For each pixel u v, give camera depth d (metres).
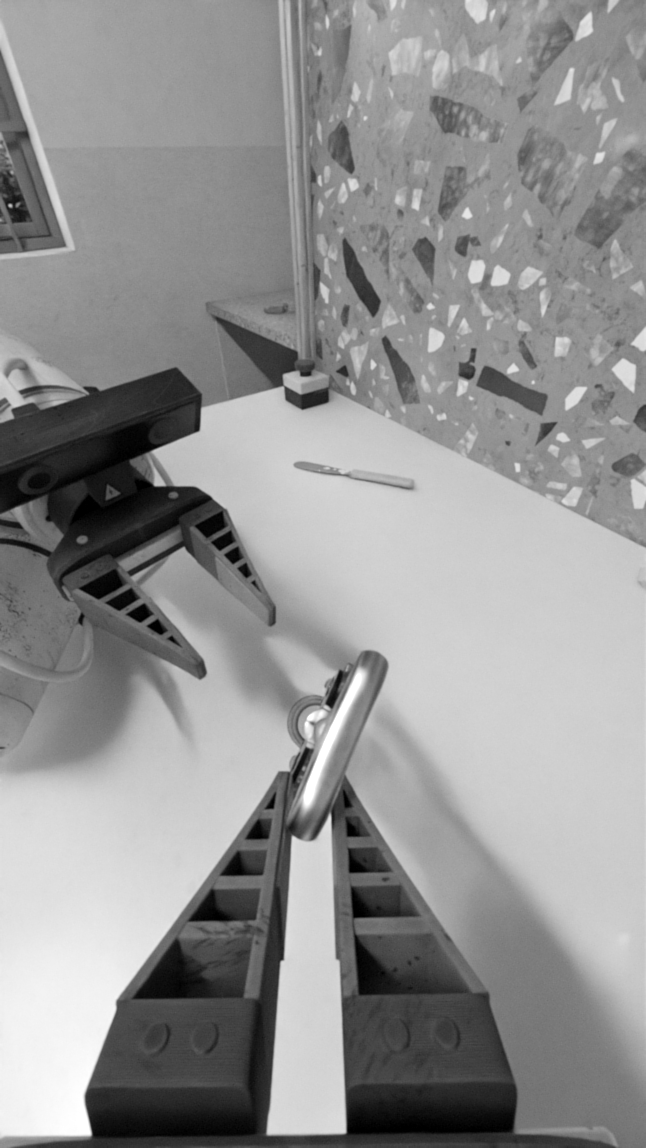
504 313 0.561
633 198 0.411
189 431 0.259
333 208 0.735
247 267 1.543
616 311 0.458
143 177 1.254
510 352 0.575
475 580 0.496
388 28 0.537
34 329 1.307
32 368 0.300
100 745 0.363
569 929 0.266
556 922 0.268
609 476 0.532
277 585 0.500
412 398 0.758
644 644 0.423
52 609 0.328
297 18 0.629
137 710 0.386
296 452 0.740
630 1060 0.225
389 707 0.381
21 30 0.991
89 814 0.323
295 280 0.855
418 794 0.327
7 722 0.273
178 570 0.524
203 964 0.094
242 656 0.427
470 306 0.597
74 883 0.291
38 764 0.352
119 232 1.293
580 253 0.465
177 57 1.156
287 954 0.261
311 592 0.490
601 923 0.267
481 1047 0.071
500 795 0.325
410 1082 0.068
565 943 0.261
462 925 0.269
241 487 0.661
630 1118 0.211
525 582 0.491
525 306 0.535
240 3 1.165
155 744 0.362
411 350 0.717
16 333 1.289
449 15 0.476
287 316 1.324
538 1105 0.215
